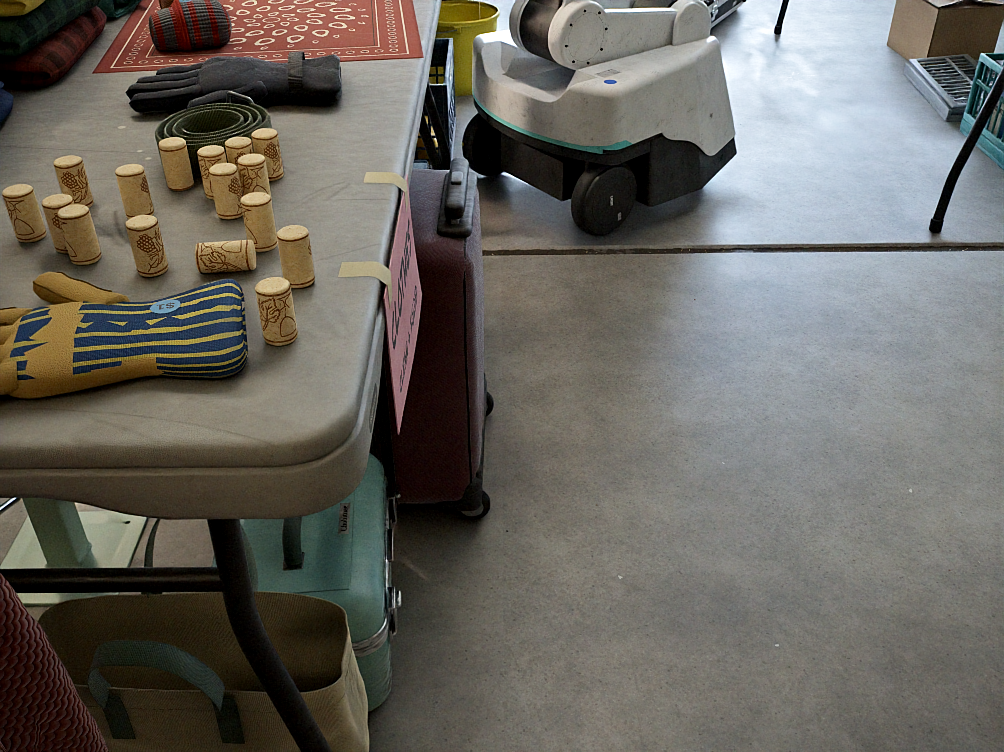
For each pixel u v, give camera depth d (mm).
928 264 2290
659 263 2304
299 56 1091
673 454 1735
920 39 3414
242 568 812
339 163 952
